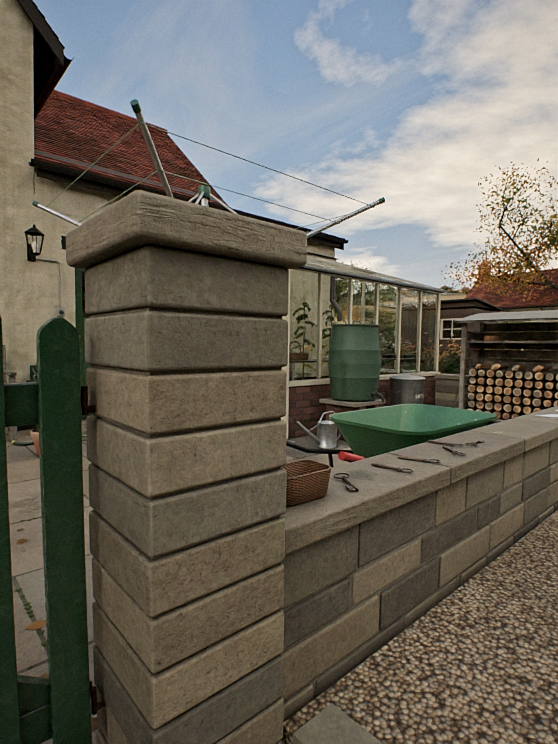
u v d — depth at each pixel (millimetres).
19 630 1398
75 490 806
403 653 1185
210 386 740
